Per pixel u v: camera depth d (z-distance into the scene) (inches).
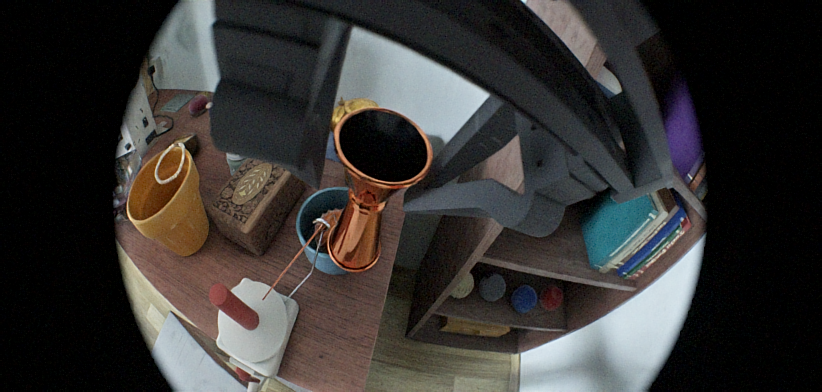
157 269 9.51
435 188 4.18
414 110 22.46
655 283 14.96
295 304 10.64
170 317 9.76
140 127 12.93
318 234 12.34
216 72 21.47
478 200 3.22
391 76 20.40
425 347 37.32
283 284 12.01
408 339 37.76
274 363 8.53
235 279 11.32
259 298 9.79
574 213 21.39
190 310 9.15
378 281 13.42
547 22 9.62
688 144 7.91
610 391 14.84
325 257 10.87
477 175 18.85
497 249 16.89
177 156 10.23
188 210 9.30
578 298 26.07
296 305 10.72
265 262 12.50
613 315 19.86
